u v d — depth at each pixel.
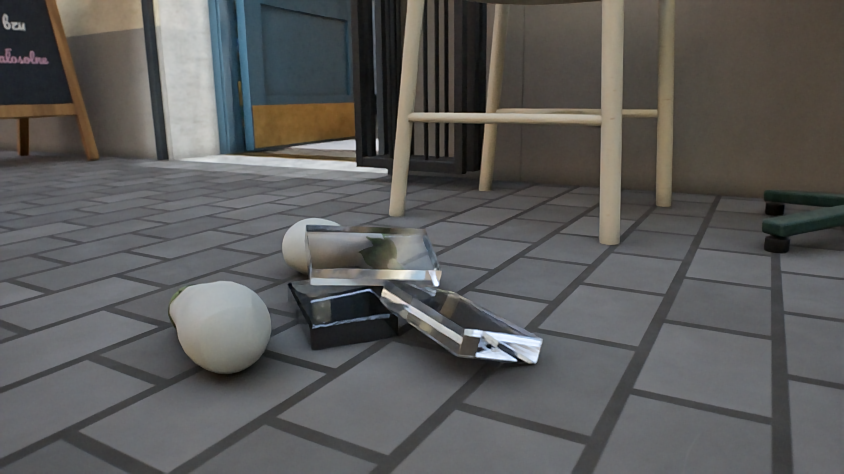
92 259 0.865
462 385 0.477
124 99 2.361
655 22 1.351
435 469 0.369
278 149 2.692
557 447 0.391
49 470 0.369
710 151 1.350
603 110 0.890
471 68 1.449
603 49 0.876
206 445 0.397
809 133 1.246
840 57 1.192
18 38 2.134
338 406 0.447
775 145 1.283
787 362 0.509
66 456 0.384
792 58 1.234
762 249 0.882
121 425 0.421
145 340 0.571
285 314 0.638
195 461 0.379
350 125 3.204
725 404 0.441
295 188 1.525
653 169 1.421
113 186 1.602
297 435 0.408
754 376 0.485
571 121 0.926
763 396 0.452
